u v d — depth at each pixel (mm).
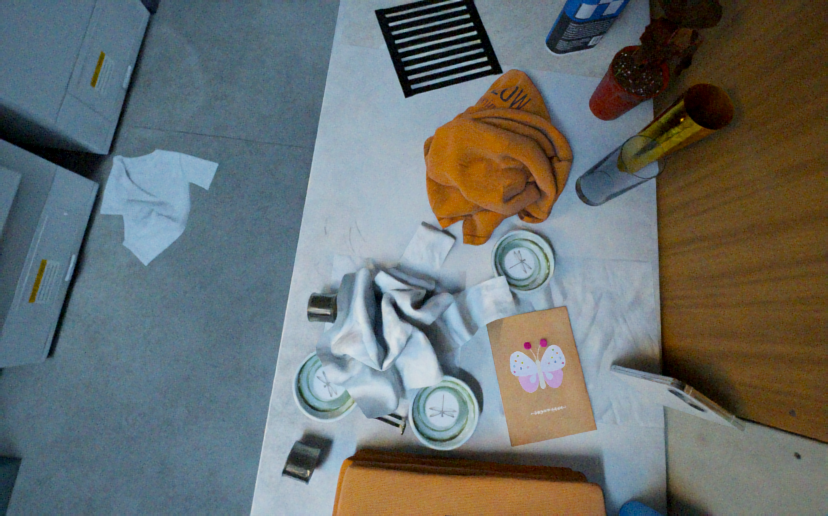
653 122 449
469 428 432
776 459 337
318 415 425
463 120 416
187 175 1319
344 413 424
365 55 549
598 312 488
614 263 503
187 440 1148
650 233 516
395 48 549
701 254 447
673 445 456
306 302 471
